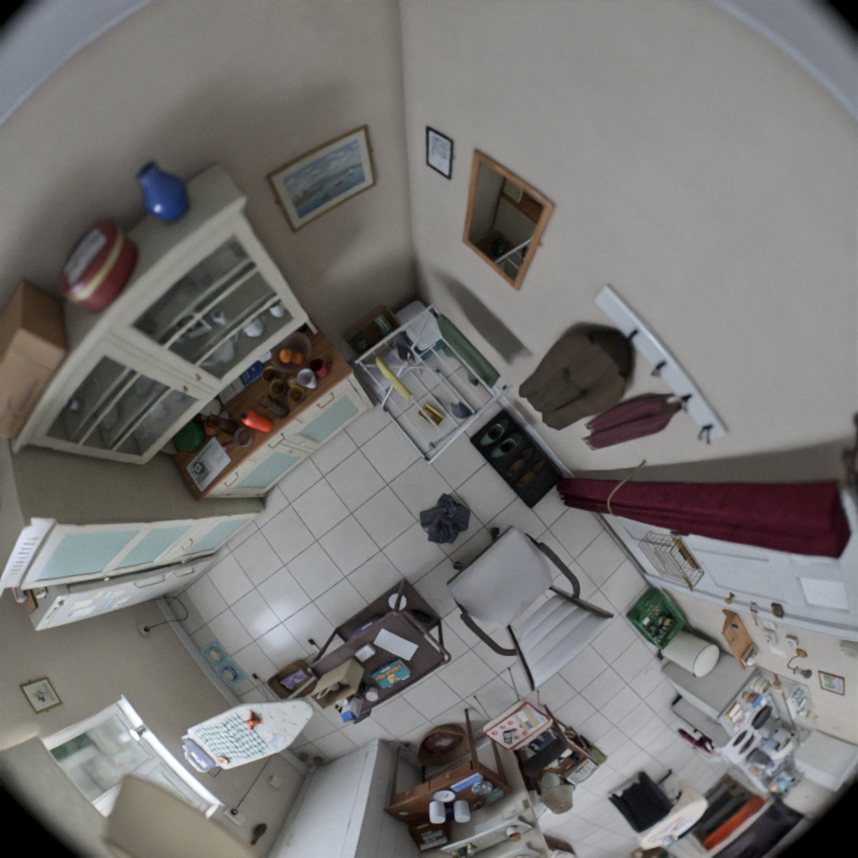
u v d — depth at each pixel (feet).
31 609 2.314
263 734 3.981
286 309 4.768
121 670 4.071
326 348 5.839
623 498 4.737
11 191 0.942
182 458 5.349
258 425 5.064
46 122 0.813
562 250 3.487
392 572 7.574
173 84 1.537
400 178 4.740
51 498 2.222
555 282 3.990
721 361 2.496
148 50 1.055
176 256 2.408
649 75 1.273
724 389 2.632
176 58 1.322
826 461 1.680
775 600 2.971
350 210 4.684
